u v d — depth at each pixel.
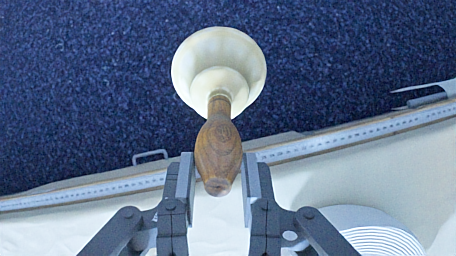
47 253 0.376
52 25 1.224
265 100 1.173
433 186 0.338
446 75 1.116
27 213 0.409
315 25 1.151
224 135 0.174
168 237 0.123
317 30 1.151
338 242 0.126
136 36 1.198
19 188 1.261
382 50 1.135
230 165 0.161
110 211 0.367
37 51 1.233
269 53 1.166
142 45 1.198
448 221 0.337
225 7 1.172
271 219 0.138
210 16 1.177
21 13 1.236
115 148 1.218
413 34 1.122
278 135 1.028
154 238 0.142
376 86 1.142
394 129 0.394
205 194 0.358
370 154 0.345
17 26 1.239
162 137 1.203
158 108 1.201
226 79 0.238
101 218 0.367
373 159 0.343
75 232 0.370
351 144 0.399
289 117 1.169
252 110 1.177
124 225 0.132
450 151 0.335
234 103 0.245
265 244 0.121
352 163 0.345
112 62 1.208
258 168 0.175
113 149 1.219
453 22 1.104
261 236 0.125
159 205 0.143
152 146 1.207
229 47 0.265
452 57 1.111
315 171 0.349
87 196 0.426
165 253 0.116
